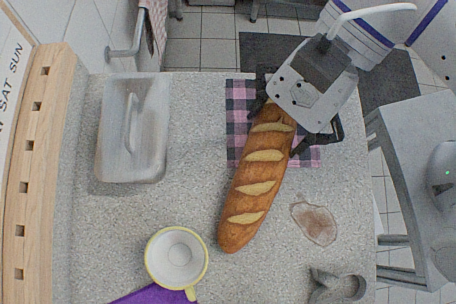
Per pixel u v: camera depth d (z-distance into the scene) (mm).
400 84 1579
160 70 1423
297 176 477
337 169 482
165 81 444
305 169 480
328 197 468
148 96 441
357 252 442
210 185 467
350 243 446
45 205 290
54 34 393
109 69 674
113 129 424
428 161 583
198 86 517
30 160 286
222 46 1592
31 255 257
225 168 476
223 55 1575
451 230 339
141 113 433
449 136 608
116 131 423
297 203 463
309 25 1668
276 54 1588
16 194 274
